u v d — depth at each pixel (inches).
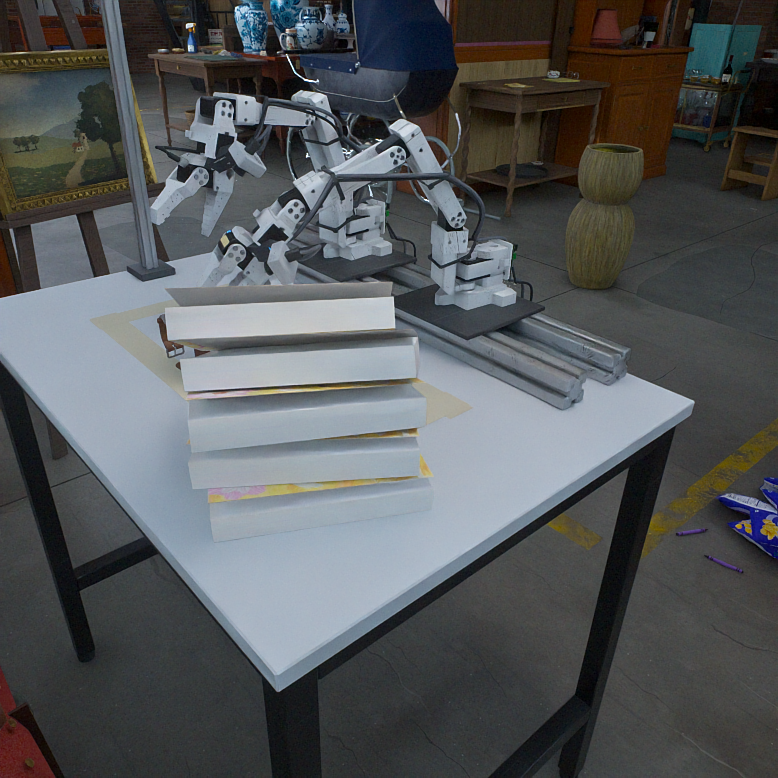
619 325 115.09
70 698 52.19
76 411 30.74
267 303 23.54
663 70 195.50
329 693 53.08
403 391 24.23
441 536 24.13
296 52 173.75
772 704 53.13
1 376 42.02
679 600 62.20
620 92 185.97
